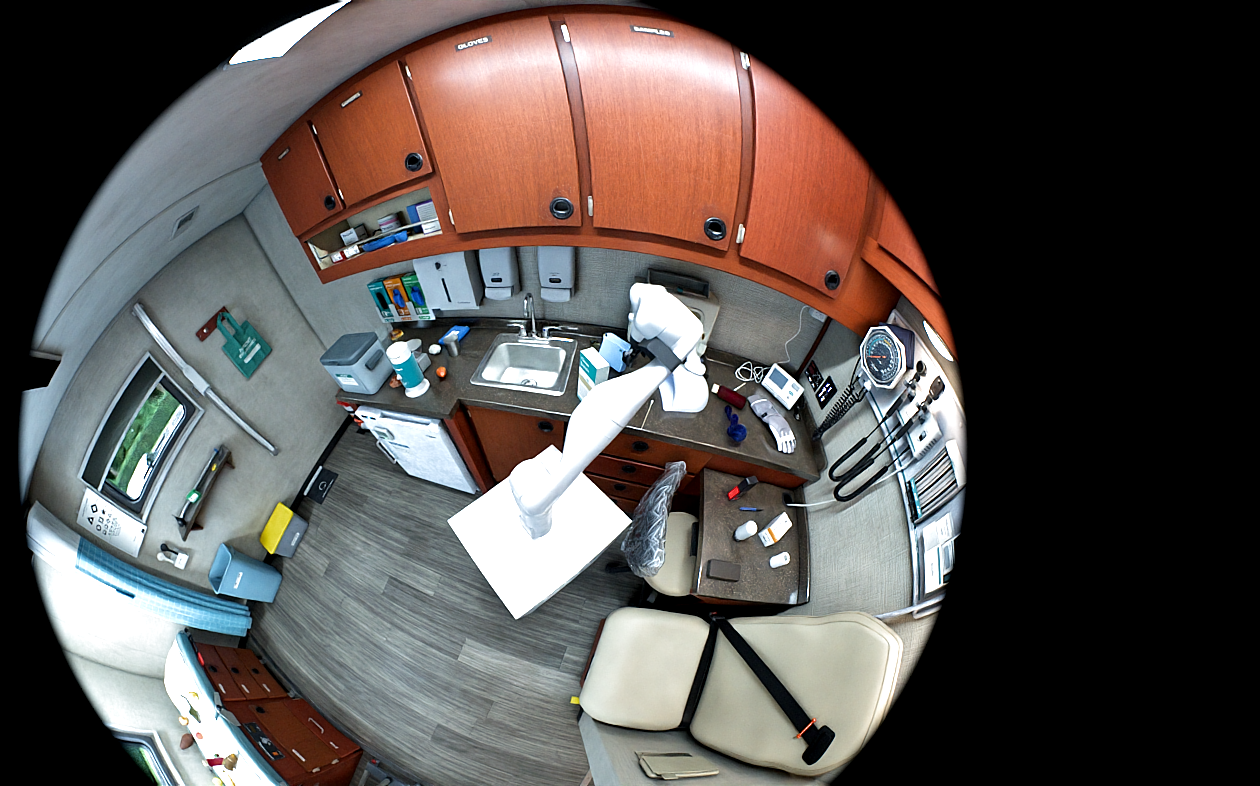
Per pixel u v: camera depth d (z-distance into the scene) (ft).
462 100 0.938
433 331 4.678
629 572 4.464
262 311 4.497
